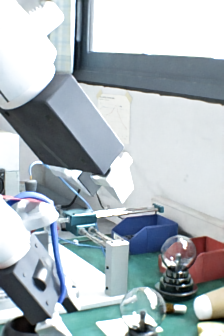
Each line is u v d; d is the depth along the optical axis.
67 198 2.322
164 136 1.759
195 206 1.650
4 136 1.998
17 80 0.482
